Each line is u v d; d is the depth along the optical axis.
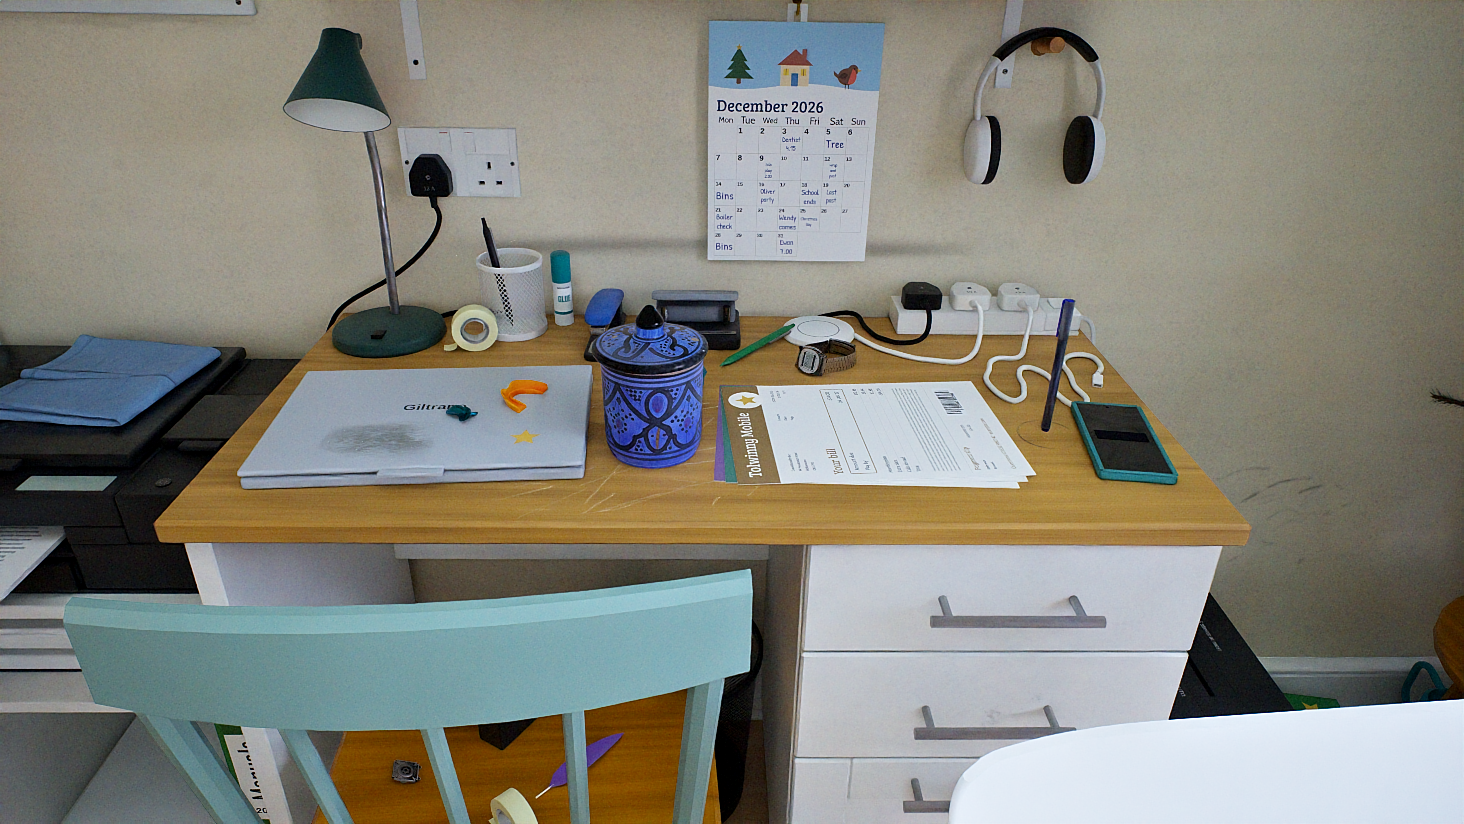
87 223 1.245
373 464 0.901
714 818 0.939
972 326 1.250
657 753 1.010
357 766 0.988
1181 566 0.913
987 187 1.246
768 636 1.436
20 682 1.132
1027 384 1.128
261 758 1.017
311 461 0.904
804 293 1.310
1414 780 0.538
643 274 1.293
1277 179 1.248
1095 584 0.922
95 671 0.564
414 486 0.909
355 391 1.034
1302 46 1.171
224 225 1.250
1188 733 0.521
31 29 1.134
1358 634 1.619
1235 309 1.334
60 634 1.123
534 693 0.566
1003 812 0.506
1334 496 1.486
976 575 0.914
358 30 1.142
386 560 1.373
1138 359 1.368
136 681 0.560
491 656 0.547
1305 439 1.436
